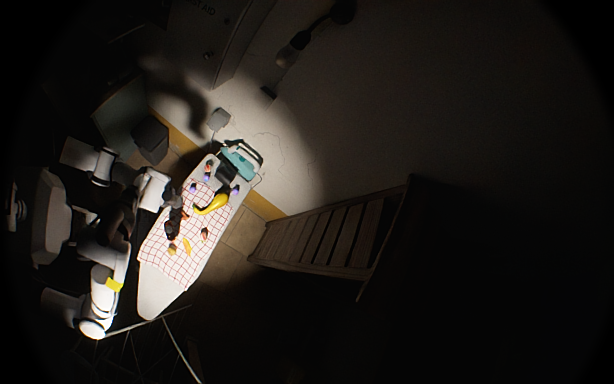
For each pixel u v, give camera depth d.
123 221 0.263
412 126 0.560
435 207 0.839
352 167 0.865
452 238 0.976
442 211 0.837
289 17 0.361
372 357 1.526
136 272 1.086
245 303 1.702
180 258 0.750
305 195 1.245
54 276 0.442
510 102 0.288
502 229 0.698
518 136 0.345
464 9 0.163
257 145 0.980
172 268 0.714
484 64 0.258
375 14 0.291
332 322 2.207
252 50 0.494
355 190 1.001
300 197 1.292
